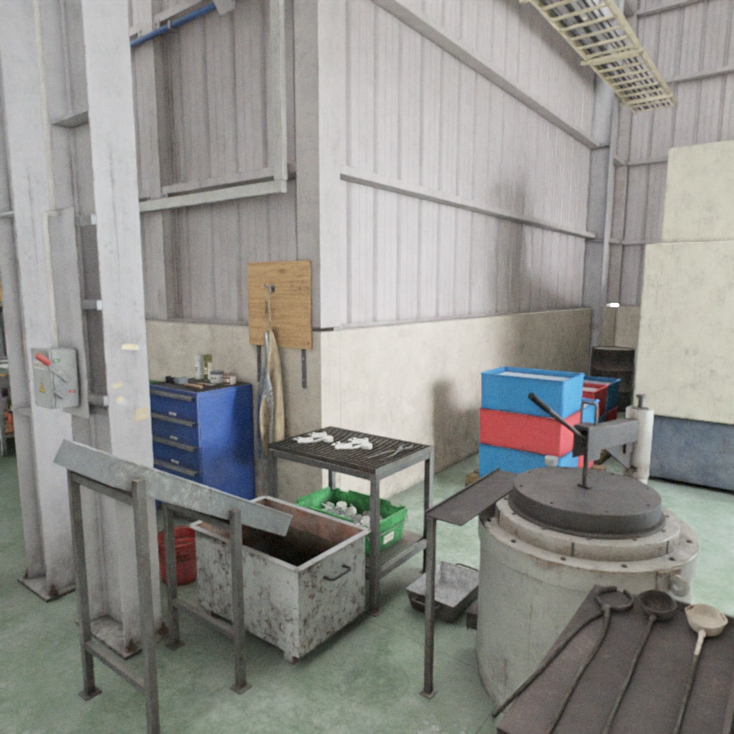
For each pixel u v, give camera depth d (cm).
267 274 401.2
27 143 286.0
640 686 139.2
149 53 457.8
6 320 308.0
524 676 217.3
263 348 416.1
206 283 473.5
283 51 368.6
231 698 237.5
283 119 374.0
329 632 269.7
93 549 286.5
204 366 439.6
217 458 407.6
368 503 352.6
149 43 456.3
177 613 270.5
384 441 339.9
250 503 241.0
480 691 241.9
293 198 402.8
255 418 430.8
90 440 280.1
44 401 252.5
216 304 468.8
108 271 244.0
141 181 517.5
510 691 223.4
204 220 465.4
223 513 230.0
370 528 293.3
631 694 136.4
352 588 281.5
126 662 260.2
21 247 288.2
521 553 211.4
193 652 267.5
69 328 258.2
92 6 228.6
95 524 286.1
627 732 124.7
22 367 316.6
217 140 445.0
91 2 228.1
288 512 318.6
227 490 417.8
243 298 447.6
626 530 209.0
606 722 126.1
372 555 294.7
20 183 285.2
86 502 281.4
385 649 270.0
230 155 437.3
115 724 223.2
